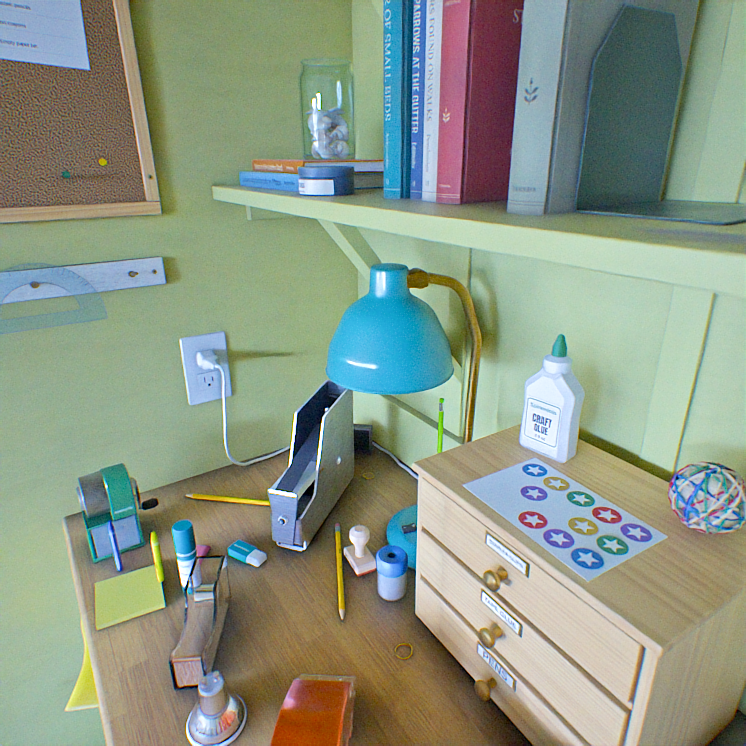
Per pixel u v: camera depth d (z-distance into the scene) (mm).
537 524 479
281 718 449
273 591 697
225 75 783
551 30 364
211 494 896
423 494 575
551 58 369
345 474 885
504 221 371
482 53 461
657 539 460
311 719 448
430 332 609
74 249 745
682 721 447
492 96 481
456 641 581
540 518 487
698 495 449
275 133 847
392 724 535
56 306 754
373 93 854
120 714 549
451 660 600
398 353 590
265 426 1000
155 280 803
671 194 511
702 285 260
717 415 519
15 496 800
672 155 503
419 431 916
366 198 571
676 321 526
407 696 562
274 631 639
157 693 569
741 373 494
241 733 529
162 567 701
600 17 375
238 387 945
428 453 908
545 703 481
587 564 432
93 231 751
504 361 739
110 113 713
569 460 578
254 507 862
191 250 830
